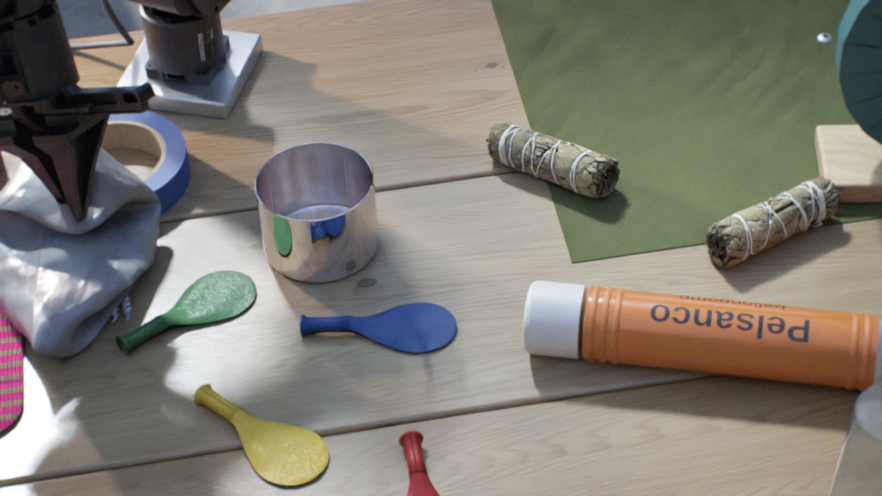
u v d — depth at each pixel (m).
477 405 1.334
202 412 1.342
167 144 1.512
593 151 1.517
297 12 1.670
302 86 1.596
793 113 1.538
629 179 1.491
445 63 1.608
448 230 1.462
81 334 1.393
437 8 1.664
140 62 1.604
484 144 1.532
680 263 1.424
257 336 1.392
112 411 1.347
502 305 1.402
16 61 1.331
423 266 1.435
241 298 1.416
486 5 1.663
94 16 2.997
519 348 1.370
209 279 1.431
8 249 1.435
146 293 1.430
